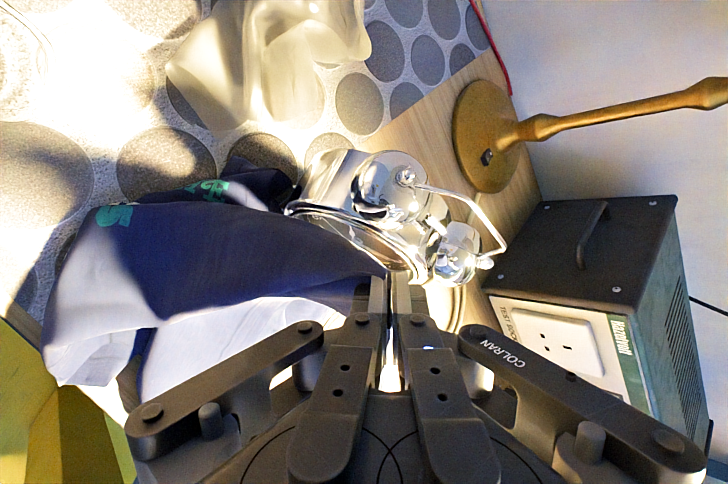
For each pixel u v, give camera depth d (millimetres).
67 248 221
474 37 480
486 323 504
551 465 95
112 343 232
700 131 442
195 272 223
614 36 441
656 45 422
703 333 587
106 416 990
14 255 207
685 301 503
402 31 397
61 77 219
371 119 370
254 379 102
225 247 219
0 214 203
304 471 66
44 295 215
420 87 415
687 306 511
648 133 476
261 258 199
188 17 262
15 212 207
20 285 209
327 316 341
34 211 212
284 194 311
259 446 81
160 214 233
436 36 432
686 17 394
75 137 223
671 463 73
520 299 452
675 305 467
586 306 388
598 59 464
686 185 483
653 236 416
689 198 490
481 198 493
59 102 219
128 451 1023
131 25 241
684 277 499
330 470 66
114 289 217
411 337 116
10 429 874
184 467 84
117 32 236
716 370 610
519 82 540
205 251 226
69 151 222
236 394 99
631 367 401
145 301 223
